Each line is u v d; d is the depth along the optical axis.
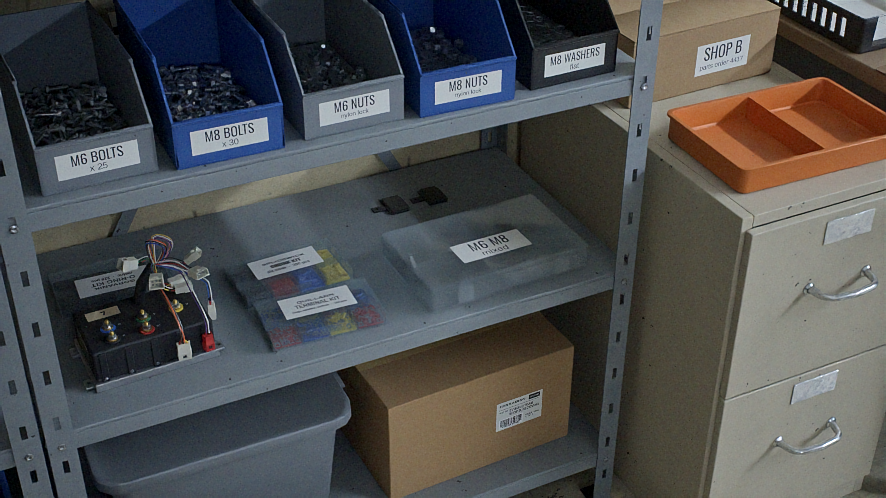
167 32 1.700
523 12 1.890
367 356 1.786
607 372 2.039
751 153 1.877
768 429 1.982
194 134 1.495
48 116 1.608
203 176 1.516
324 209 2.089
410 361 2.030
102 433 1.642
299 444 1.902
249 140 1.532
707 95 2.054
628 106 2.007
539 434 2.137
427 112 1.631
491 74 1.642
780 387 1.939
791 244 1.775
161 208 2.043
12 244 1.444
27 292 1.484
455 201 2.112
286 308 1.805
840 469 2.140
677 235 1.885
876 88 2.002
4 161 1.389
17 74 1.645
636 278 2.027
